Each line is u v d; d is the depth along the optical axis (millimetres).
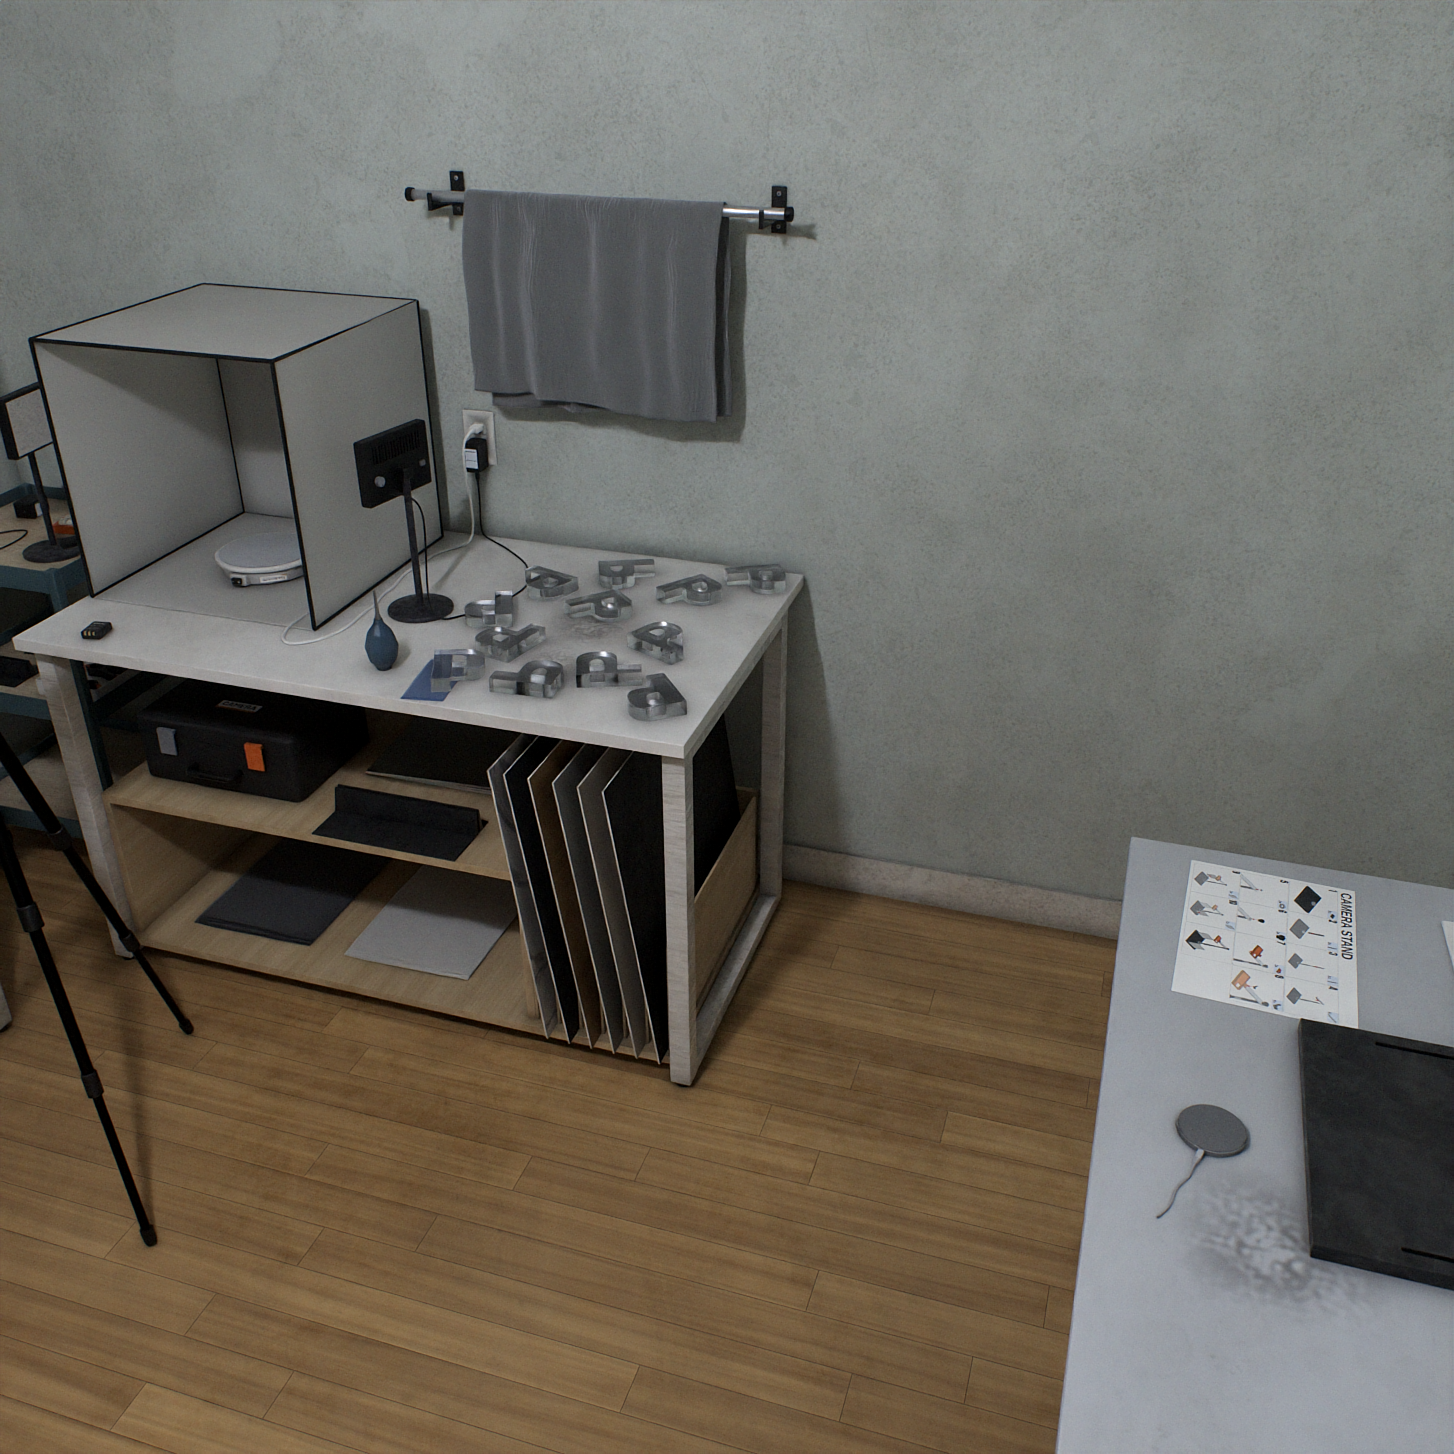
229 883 3061
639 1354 2105
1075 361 2467
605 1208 2350
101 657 2491
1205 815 2802
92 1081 2187
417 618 2594
